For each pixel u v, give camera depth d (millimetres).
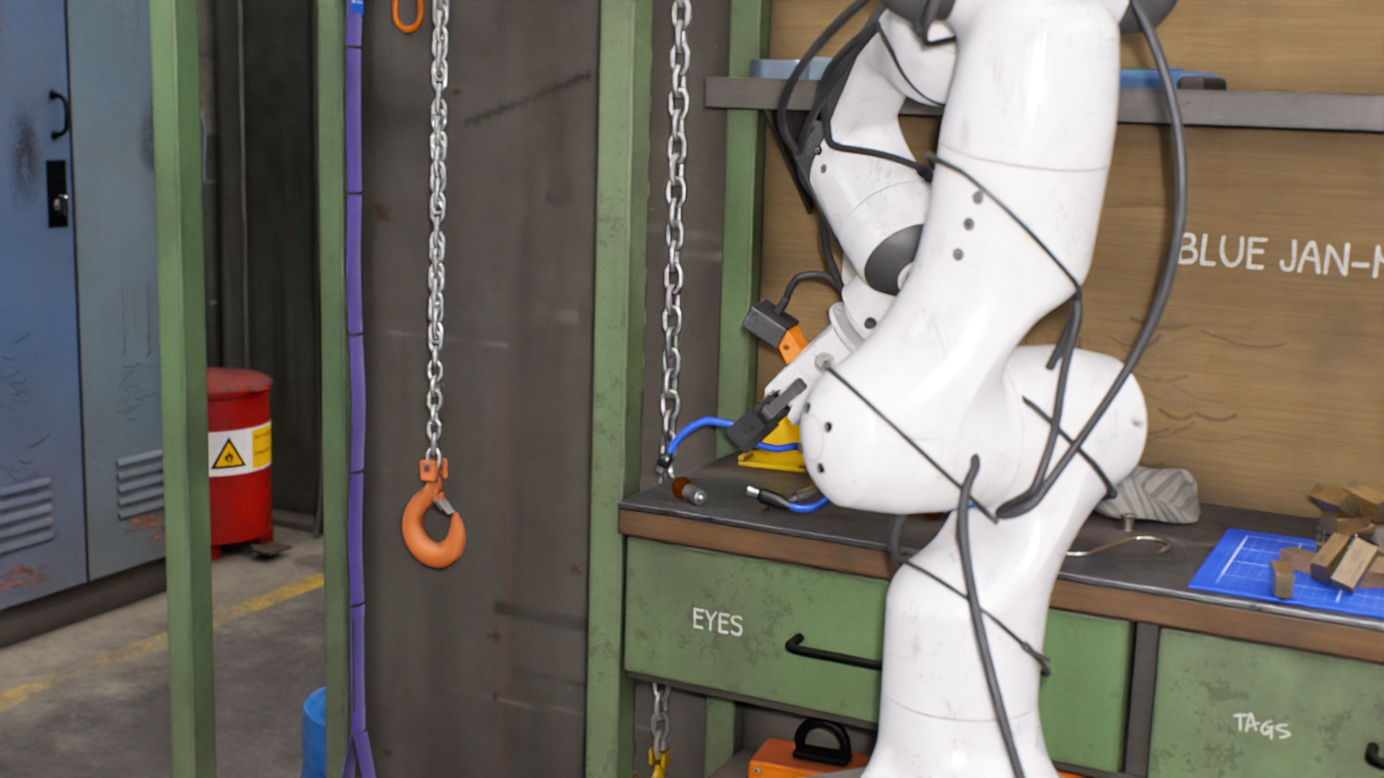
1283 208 1651
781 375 1560
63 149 3649
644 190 1650
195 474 1969
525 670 2190
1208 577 1452
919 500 1070
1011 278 1031
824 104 1375
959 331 1042
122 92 3784
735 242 1907
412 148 2146
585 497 2105
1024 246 1024
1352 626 1362
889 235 1400
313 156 4624
